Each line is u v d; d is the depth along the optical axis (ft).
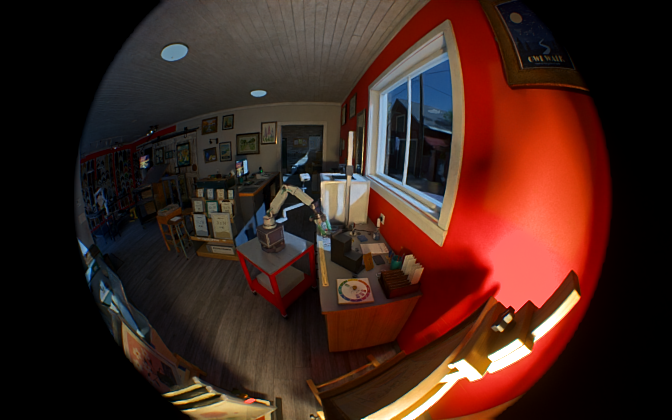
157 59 1.358
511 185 1.176
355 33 3.349
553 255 0.542
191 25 1.101
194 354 1.827
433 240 2.581
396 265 3.352
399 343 3.217
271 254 4.318
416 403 0.346
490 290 1.284
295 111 12.282
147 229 6.883
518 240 1.043
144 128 6.786
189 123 10.438
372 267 3.559
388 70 3.741
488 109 1.318
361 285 2.985
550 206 0.661
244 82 6.468
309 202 3.705
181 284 4.245
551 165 0.623
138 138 8.437
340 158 13.577
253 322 3.909
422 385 0.403
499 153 1.303
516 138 1.022
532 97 0.635
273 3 1.655
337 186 5.228
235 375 1.870
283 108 12.026
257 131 12.245
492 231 1.438
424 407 0.271
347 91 9.510
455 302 1.847
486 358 0.250
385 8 2.020
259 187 8.478
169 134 10.009
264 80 6.774
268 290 4.673
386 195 4.647
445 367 0.477
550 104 0.433
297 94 9.977
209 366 1.735
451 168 2.129
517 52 0.492
